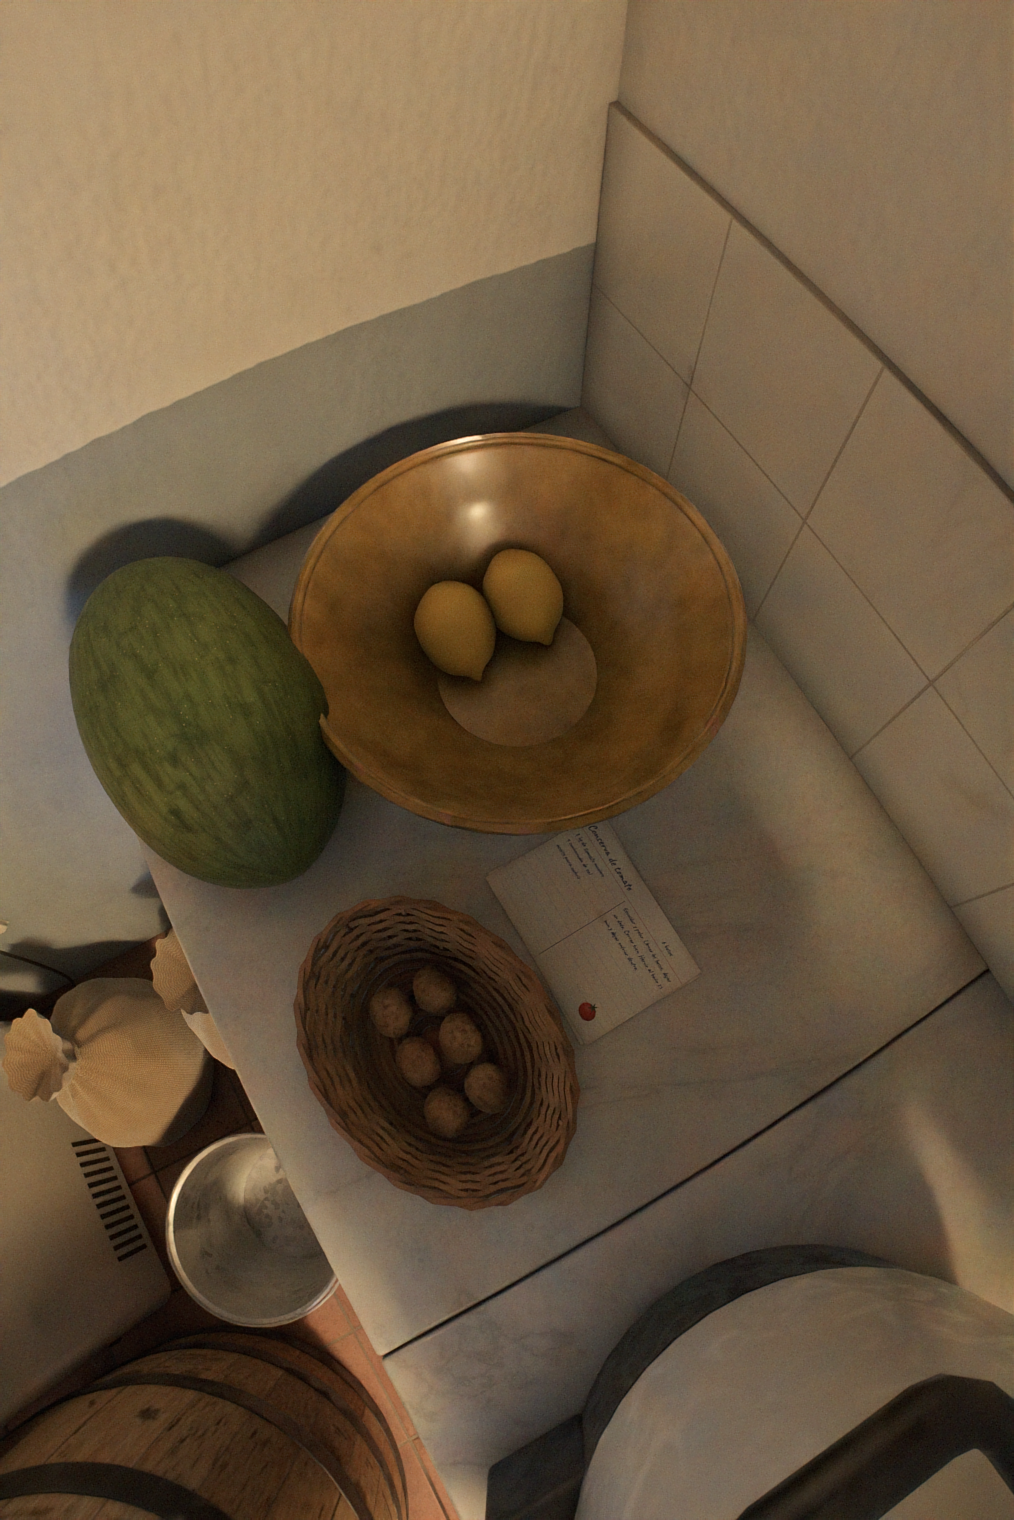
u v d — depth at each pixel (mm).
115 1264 1109
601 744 616
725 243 474
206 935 608
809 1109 569
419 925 573
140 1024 1161
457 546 664
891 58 329
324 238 488
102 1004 1142
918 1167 554
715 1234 540
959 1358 296
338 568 606
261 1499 778
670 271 539
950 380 389
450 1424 498
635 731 606
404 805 524
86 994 1159
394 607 647
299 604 572
